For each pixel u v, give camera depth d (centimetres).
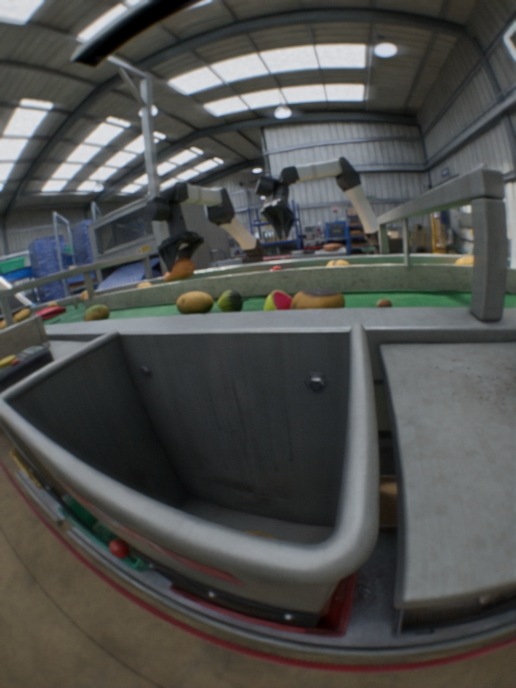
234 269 89.2
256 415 24.0
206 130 812.5
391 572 41.1
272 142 784.4
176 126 754.8
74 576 48.6
